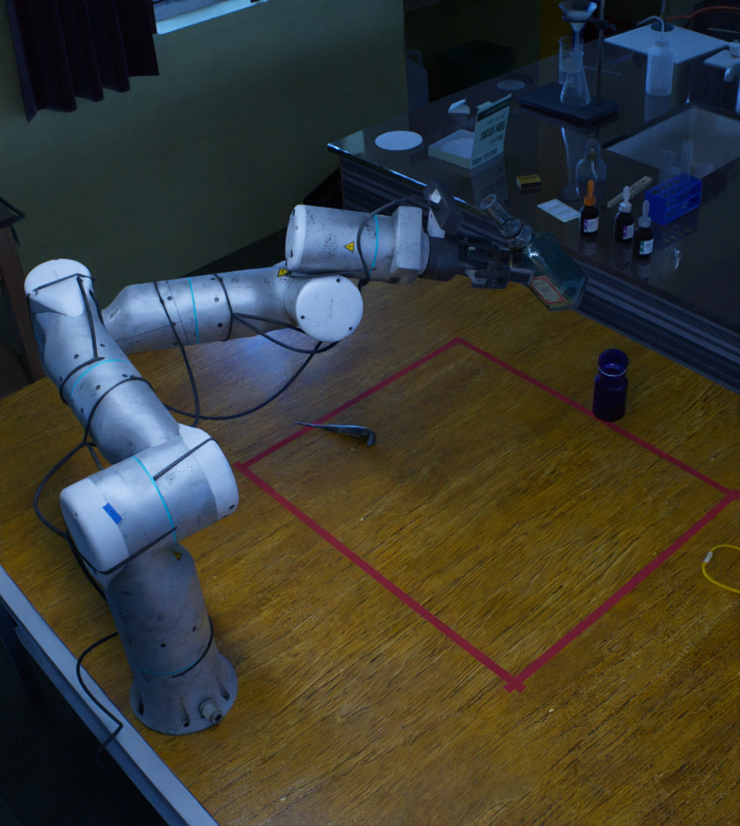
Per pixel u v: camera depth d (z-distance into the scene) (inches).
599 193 97.22
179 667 54.53
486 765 54.51
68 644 62.42
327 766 54.99
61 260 59.49
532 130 109.26
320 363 84.08
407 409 78.86
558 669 59.25
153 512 48.67
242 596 65.01
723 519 67.86
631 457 73.24
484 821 51.83
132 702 58.39
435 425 77.21
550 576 64.95
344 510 70.66
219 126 151.42
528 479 72.08
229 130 152.98
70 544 50.15
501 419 77.34
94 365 54.36
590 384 80.08
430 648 61.05
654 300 85.43
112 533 47.75
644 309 86.75
